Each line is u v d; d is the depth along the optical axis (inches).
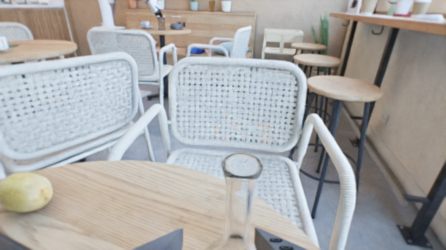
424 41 55.80
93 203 11.98
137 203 12.06
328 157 43.81
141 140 73.71
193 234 10.52
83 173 14.04
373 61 82.25
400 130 61.52
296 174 32.76
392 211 50.54
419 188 51.68
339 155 21.94
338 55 121.34
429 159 49.85
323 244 43.00
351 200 19.55
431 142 49.82
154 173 14.21
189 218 11.30
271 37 118.21
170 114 35.31
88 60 31.78
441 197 39.71
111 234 10.41
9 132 29.57
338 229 20.52
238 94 34.87
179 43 129.53
